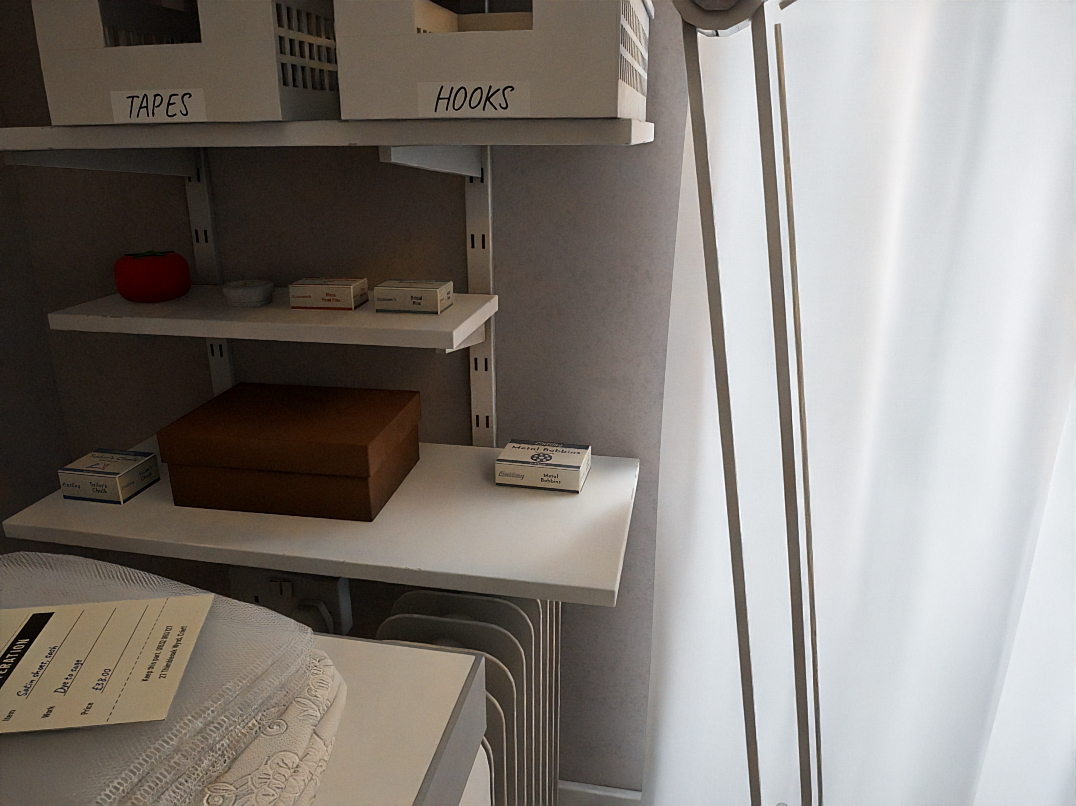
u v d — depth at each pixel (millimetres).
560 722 975
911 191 679
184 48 499
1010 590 703
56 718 201
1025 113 626
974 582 730
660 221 755
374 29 470
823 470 737
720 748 878
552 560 628
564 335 811
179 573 1017
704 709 876
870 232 659
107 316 713
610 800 983
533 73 461
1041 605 792
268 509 702
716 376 509
